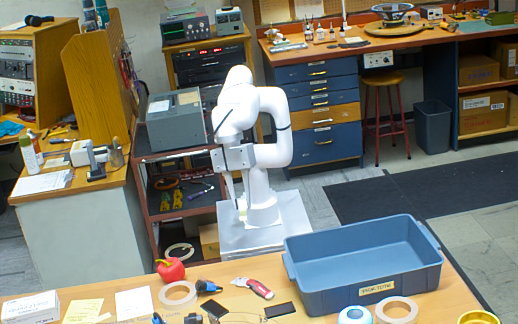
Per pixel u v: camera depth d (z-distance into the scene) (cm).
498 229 335.9
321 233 181.5
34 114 386.7
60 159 317.7
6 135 367.5
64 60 302.6
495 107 427.3
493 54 434.4
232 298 172.5
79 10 419.8
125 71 324.6
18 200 281.0
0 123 392.4
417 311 153.1
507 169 399.4
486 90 428.9
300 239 181.1
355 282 156.1
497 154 422.4
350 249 185.0
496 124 434.4
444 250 324.7
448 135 429.5
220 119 166.4
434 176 404.1
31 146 298.5
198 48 385.0
